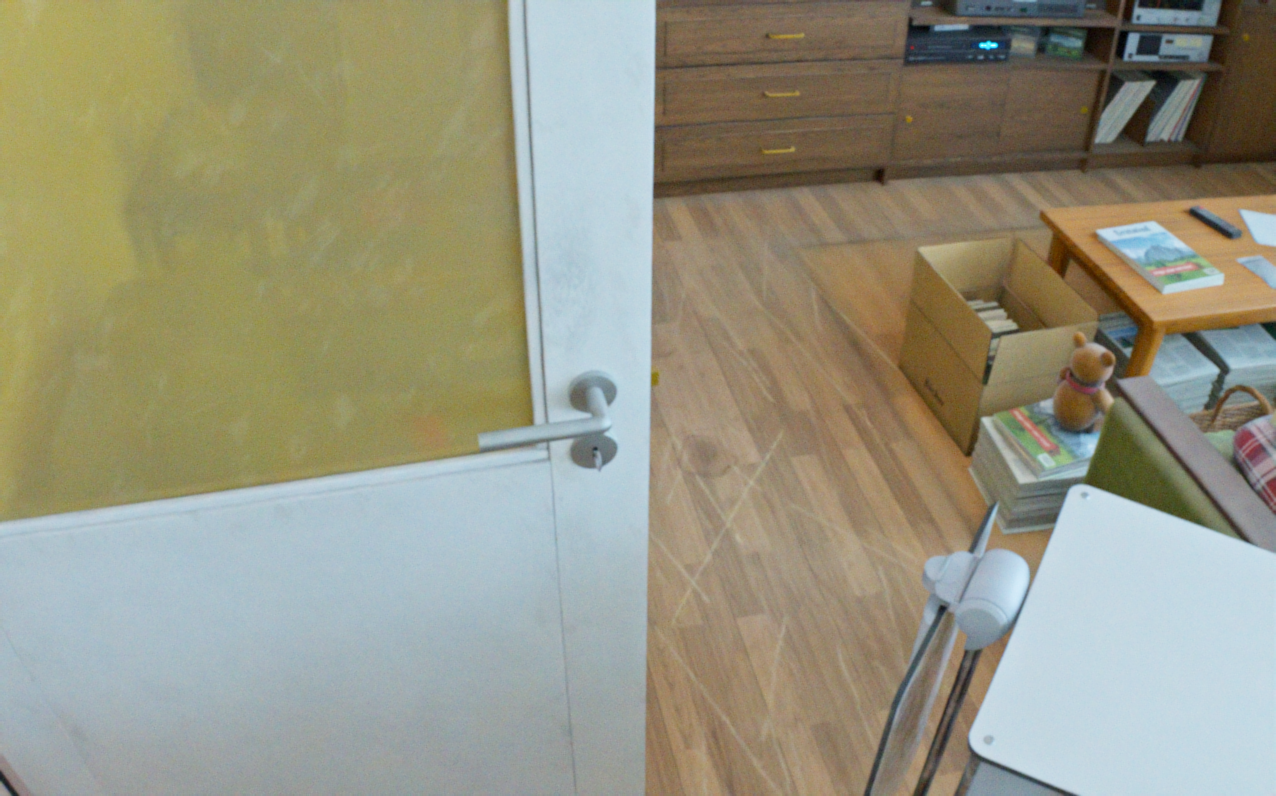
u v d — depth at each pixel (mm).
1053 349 2429
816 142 3619
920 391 2779
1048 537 2358
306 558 1127
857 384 2829
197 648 1169
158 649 1155
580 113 902
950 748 1901
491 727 1392
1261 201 2821
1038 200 3764
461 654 1285
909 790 1829
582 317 1031
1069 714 950
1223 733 921
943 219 3613
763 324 3057
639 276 1019
